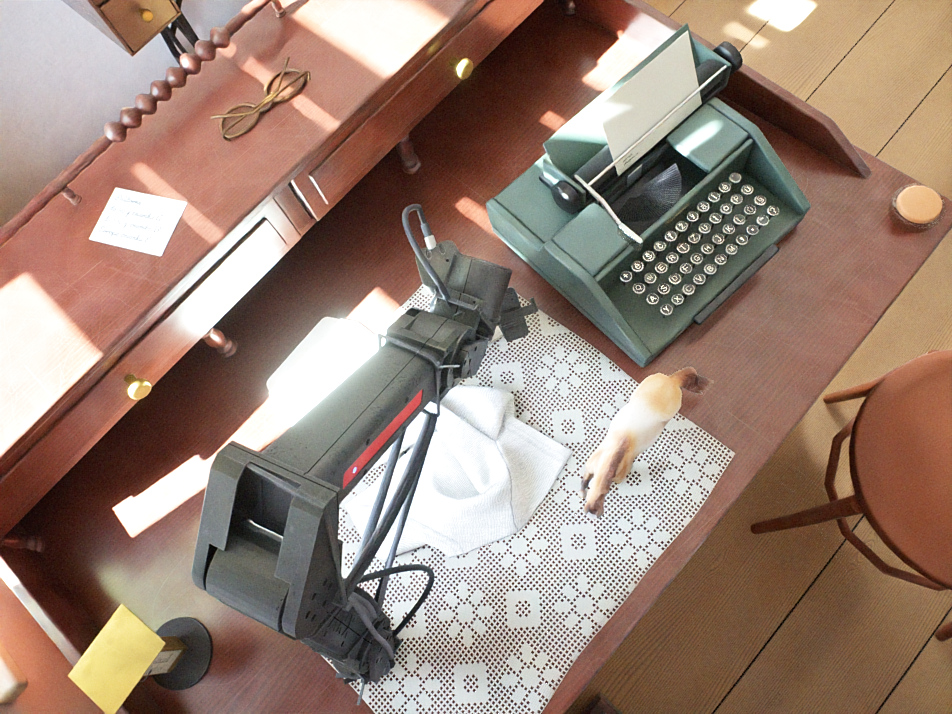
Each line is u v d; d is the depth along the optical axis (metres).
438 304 0.666
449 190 0.992
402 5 0.837
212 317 0.839
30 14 1.751
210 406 0.932
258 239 0.815
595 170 0.827
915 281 1.627
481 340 0.651
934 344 1.572
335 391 0.523
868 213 0.891
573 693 0.756
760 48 1.904
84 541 0.894
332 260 0.981
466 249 0.956
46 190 0.771
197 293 0.793
